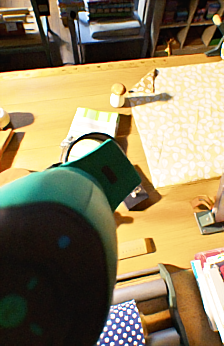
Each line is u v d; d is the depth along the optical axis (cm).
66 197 8.7
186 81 84.3
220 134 73.2
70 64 213.1
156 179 64.3
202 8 189.3
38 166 64.6
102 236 8.5
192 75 86.1
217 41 219.6
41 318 6.8
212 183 64.6
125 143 69.8
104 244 8.4
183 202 61.4
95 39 198.3
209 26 210.9
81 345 7.1
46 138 69.3
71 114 74.2
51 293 6.9
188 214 59.9
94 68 85.3
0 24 178.1
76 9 164.7
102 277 7.8
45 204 7.8
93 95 78.8
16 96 76.8
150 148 69.3
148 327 47.7
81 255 7.5
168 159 67.7
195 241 56.6
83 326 7.1
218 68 88.7
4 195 7.9
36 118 72.8
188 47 219.9
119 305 42.4
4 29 179.6
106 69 85.4
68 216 8.2
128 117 74.8
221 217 53.2
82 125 70.1
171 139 71.3
